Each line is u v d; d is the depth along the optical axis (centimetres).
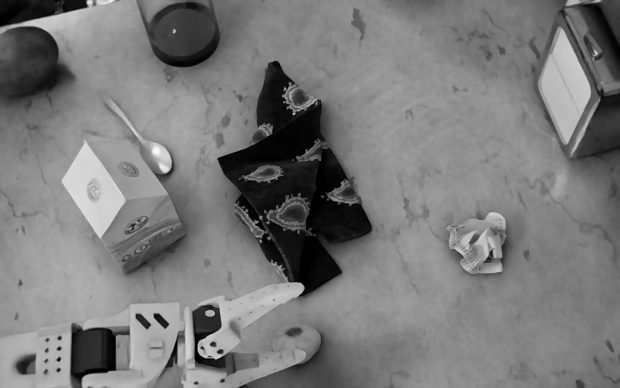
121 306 90.6
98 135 100.0
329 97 101.5
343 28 105.9
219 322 65.6
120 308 90.5
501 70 102.6
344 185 95.4
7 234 94.7
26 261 93.2
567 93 92.4
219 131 99.8
